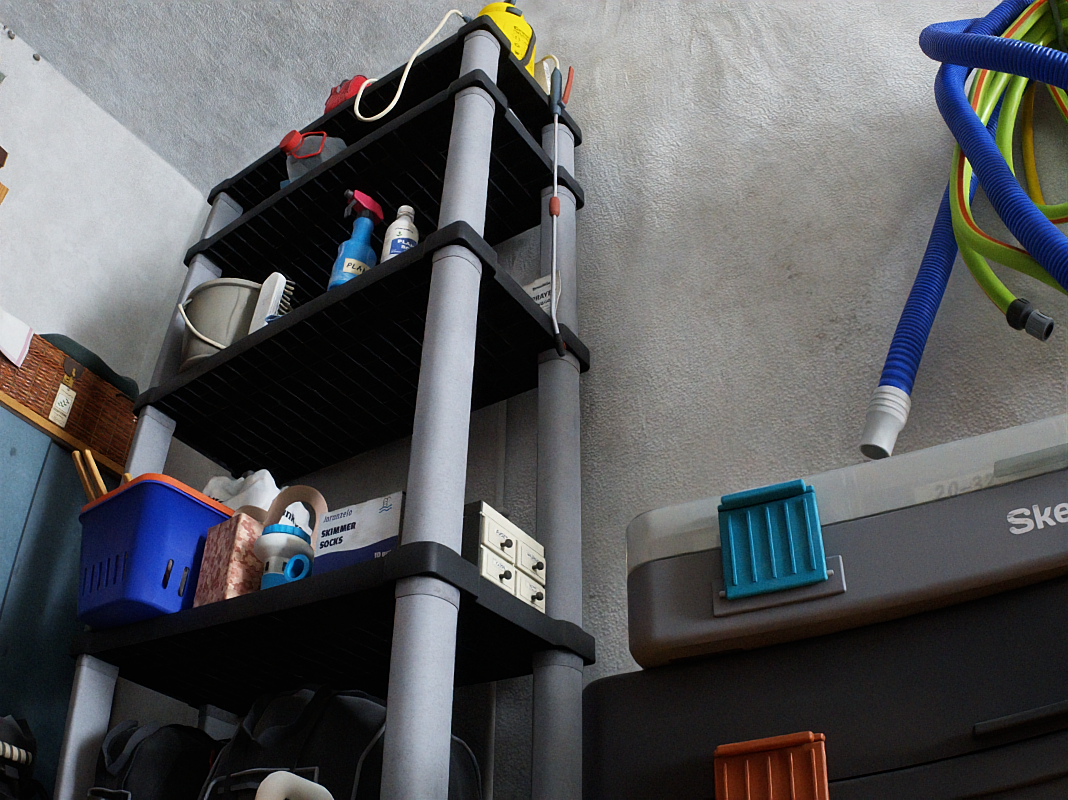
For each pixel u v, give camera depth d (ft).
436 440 3.773
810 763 1.233
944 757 1.157
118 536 4.431
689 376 4.957
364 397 5.718
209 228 6.684
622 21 7.381
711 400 4.767
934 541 1.289
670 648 1.415
